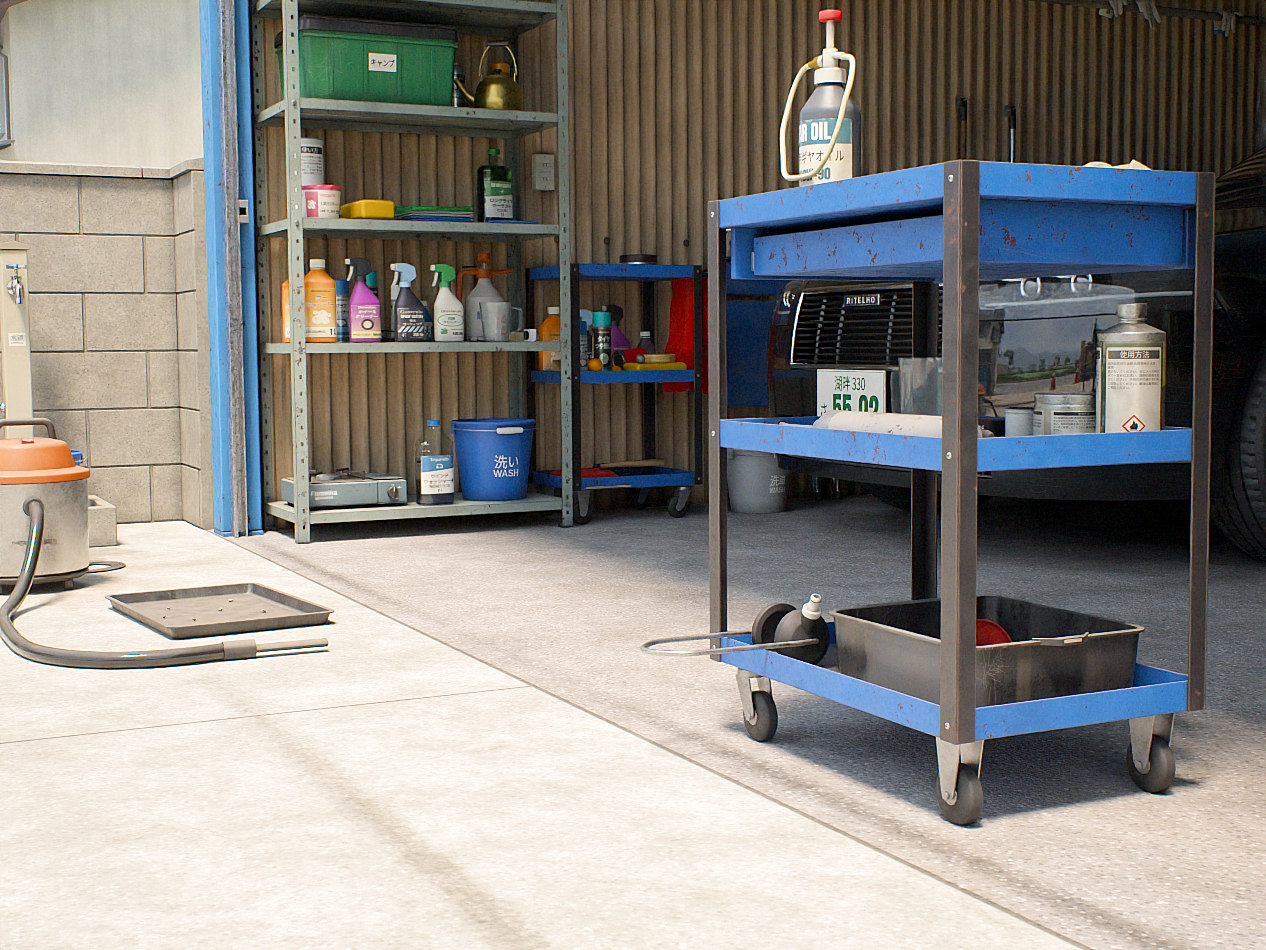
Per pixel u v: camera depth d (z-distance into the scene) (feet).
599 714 8.559
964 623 6.318
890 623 7.599
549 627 11.197
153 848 6.335
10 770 7.523
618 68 18.794
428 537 16.486
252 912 5.609
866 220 7.463
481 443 17.053
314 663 9.997
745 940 5.308
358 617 11.673
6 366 16.731
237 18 16.450
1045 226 6.508
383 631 11.094
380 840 6.413
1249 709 8.550
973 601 6.330
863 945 5.256
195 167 17.051
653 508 19.189
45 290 17.435
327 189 15.990
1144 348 6.739
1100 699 6.663
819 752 7.729
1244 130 23.198
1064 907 5.592
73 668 9.903
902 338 14.952
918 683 6.870
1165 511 18.384
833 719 8.402
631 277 17.804
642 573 13.783
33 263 17.364
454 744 7.943
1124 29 22.115
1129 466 12.858
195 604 12.261
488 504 16.851
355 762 7.615
